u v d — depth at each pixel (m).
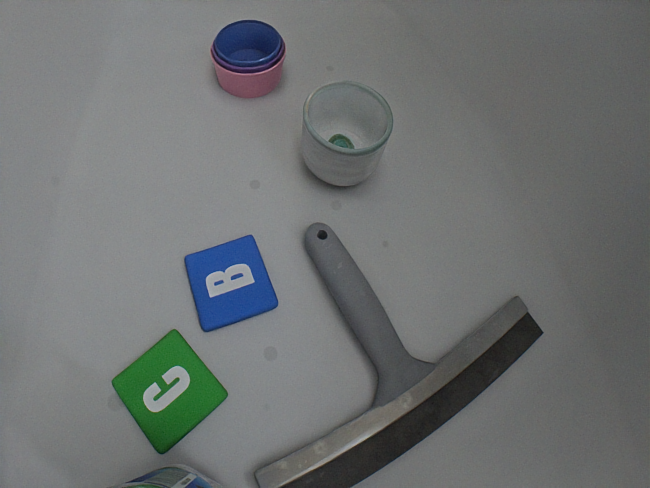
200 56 0.524
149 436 0.199
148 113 0.453
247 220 0.337
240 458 0.191
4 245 0.279
